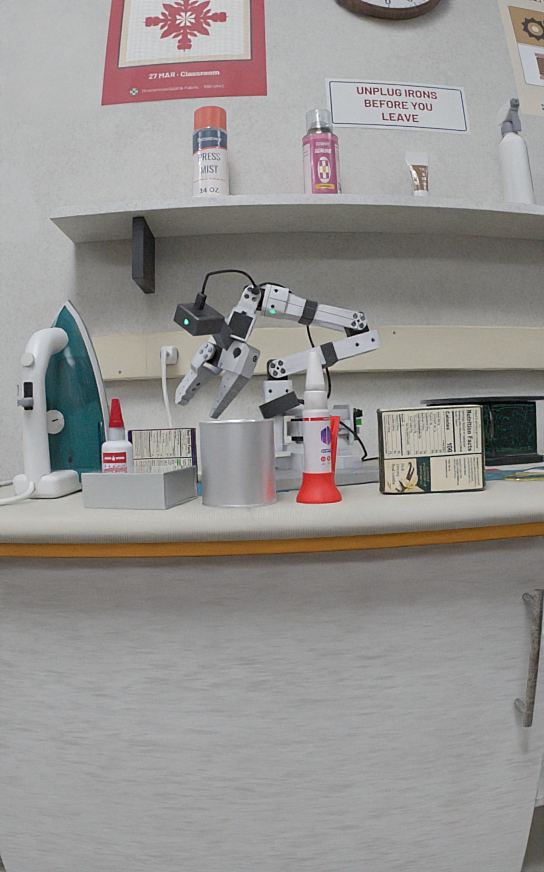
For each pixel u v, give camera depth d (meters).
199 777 0.630
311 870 0.641
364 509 0.586
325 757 0.637
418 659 0.638
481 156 1.201
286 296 0.786
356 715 0.637
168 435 0.817
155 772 0.628
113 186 1.166
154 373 1.141
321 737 0.636
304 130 1.181
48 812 0.623
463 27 1.191
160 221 1.071
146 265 1.068
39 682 0.619
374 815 0.642
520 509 0.586
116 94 1.158
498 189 1.205
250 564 0.626
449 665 0.640
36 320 1.166
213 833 0.633
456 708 0.643
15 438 1.170
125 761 0.626
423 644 0.638
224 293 1.183
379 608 0.634
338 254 1.192
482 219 1.087
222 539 0.572
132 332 1.176
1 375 1.165
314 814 0.638
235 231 1.163
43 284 1.164
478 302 1.208
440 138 1.196
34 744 0.620
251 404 1.191
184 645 0.625
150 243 1.112
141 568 0.621
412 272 1.200
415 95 1.189
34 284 1.163
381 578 0.634
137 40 1.156
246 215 1.066
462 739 0.644
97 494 0.614
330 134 1.067
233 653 0.628
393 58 1.186
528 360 1.176
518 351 1.174
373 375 1.201
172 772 0.629
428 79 1.191
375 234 1.194
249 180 1.179
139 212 1.010
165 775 0.628
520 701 0.636
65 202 1.161
